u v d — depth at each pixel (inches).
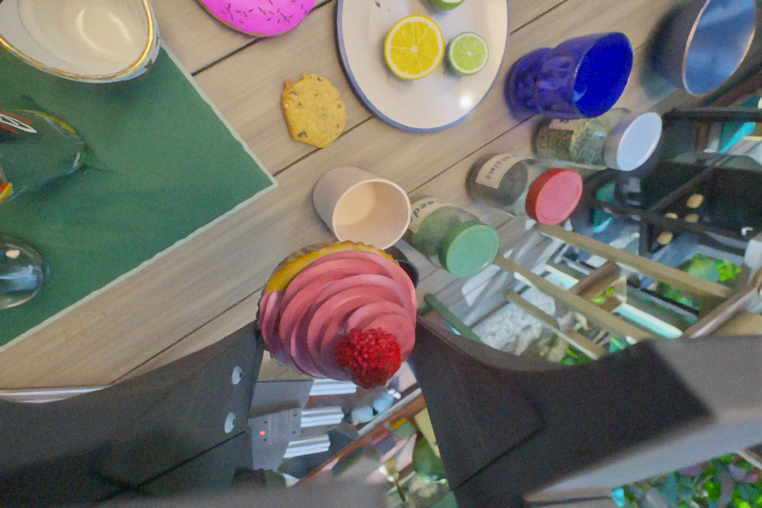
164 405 2.52
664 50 17.46
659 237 55.29
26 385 13.27
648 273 51.00
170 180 11.97
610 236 73.51
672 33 16.90
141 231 12.35
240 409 4.31
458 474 3.85
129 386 2.65
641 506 41.01
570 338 60.26
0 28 6.55
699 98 70.90
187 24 10.28
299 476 57.06
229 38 10.83
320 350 4.05
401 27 11.67
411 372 60.69
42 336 12.69
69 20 9.01
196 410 3.05
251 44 11.79
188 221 12.84
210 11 9.78
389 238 13.34
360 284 4.32
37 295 11.96
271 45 11.37
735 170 50.63
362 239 13.83
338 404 61.59
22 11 7.46
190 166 12.02
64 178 10.76
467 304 71.39
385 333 3.85
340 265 4.52
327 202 12.19
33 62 6.87
